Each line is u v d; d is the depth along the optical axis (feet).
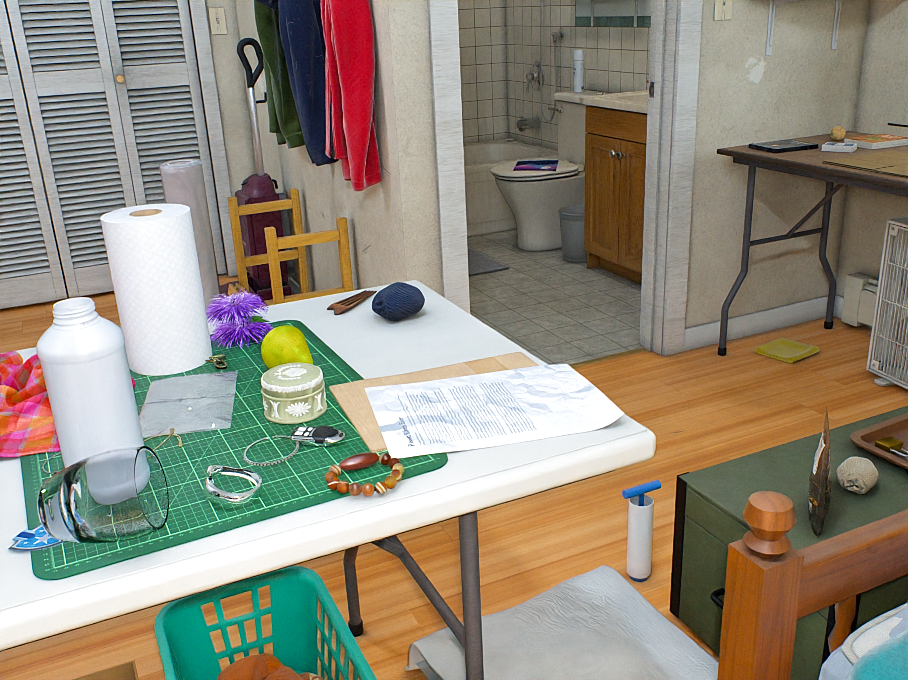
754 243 10.135
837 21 10.087
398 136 8.294
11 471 3.448
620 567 6.697
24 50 12.335
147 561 2.840
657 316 10.468
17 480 3.378
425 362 4.304
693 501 5.609
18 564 2.856
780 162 8.895
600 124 12.847
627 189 12.564
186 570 2.829
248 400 3.954
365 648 5.979
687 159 9.748
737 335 10.945
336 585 6.643
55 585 2.741
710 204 10.158
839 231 11.192
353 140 8.542
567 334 11.346
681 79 9.384
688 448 8.387
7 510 3.174
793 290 11.171
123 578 2.773
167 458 3.472
